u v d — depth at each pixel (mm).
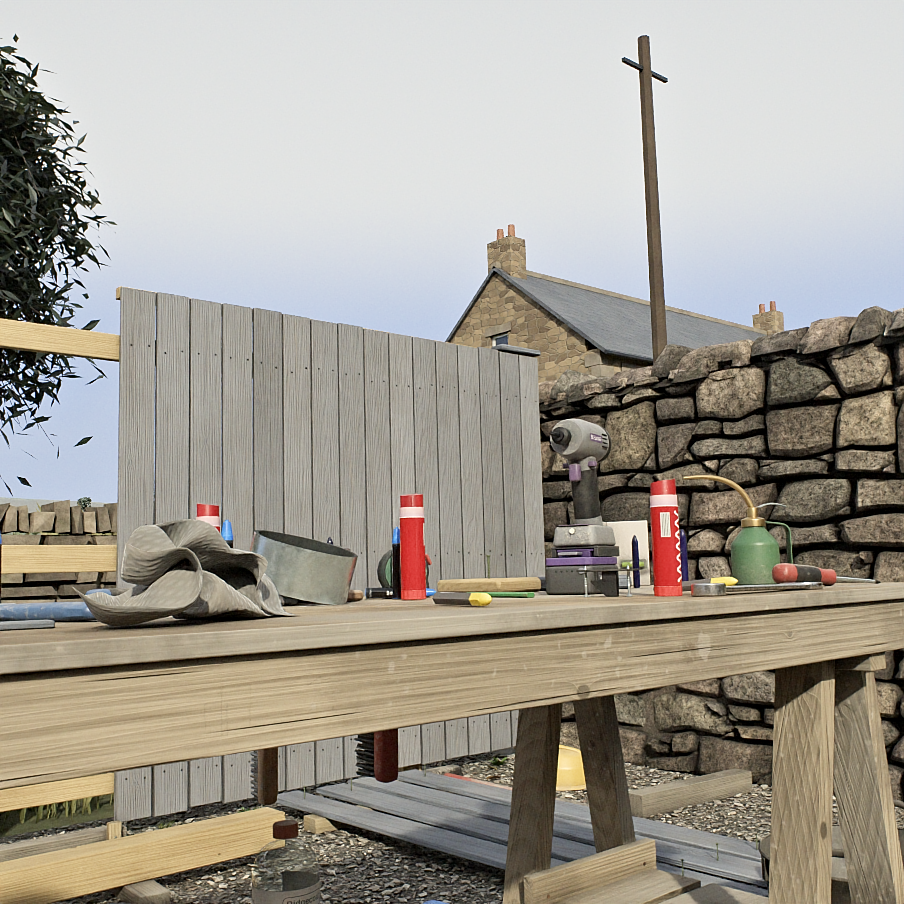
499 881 2663
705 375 4028
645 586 1825
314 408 3871
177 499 3455
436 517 4222
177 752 674
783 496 3765
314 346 3902
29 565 3123
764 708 3805
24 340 3186
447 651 840
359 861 2876
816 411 3675
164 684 674
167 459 3446
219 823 2792
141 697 662
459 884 2659
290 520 3747
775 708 1376
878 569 3474
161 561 767
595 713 1795
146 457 3396
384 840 3120
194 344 3561
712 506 3985
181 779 3356
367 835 3180
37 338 3214
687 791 3433
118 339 3395
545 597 1295
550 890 1620
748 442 3887
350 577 1230
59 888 2450
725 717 3923
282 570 1182
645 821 3001
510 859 1679
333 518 3875
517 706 887
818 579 1453
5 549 3081
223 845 2763
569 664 937
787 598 1180
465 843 2813
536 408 4699
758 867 2513
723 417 3990
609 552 1439
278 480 3731
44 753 617
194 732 684
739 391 3915
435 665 830
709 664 1081
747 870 2491
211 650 688
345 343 4003
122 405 3360
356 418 4000
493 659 874
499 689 875
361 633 772
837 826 2054
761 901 1598
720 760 3890
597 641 966
